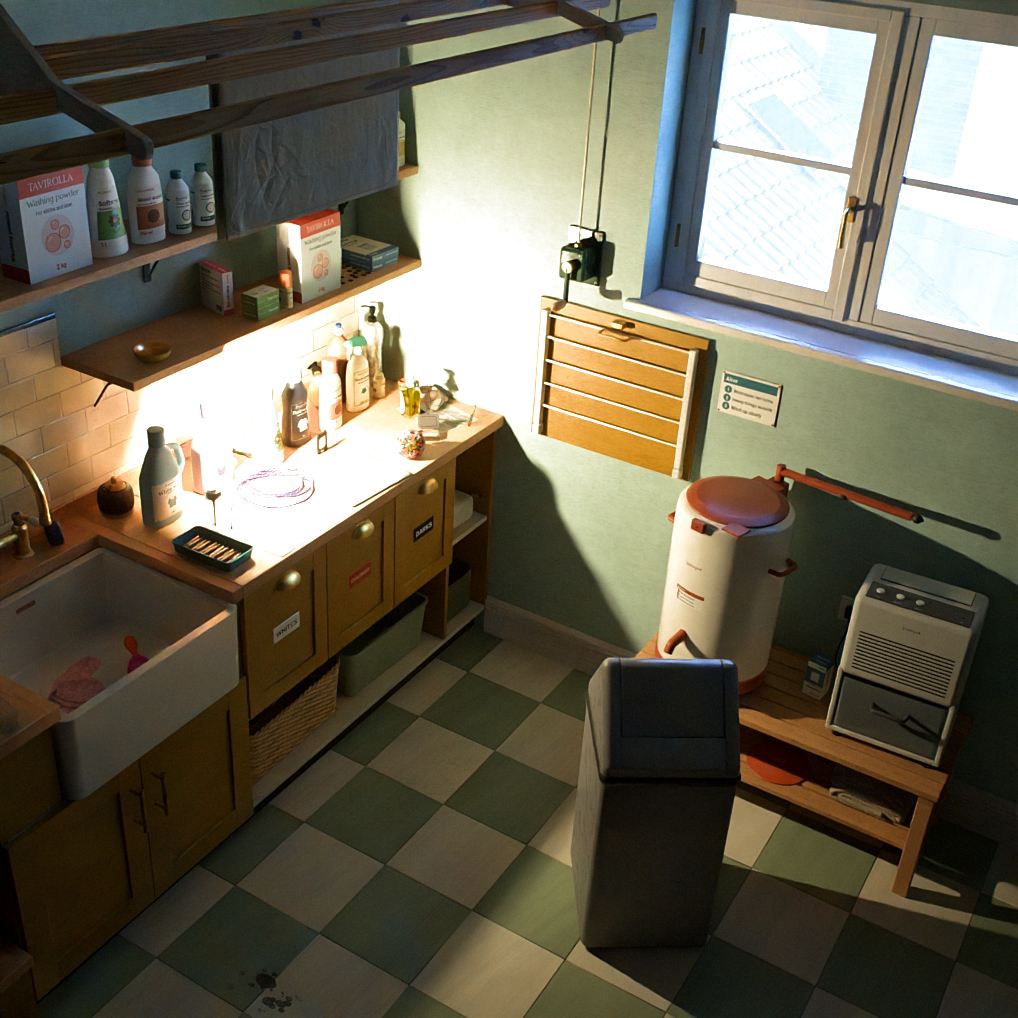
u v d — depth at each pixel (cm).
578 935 340.7
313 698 382.0
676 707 308.8
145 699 297.2
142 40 165.4
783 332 358.3
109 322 337.2
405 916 342.8
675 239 376.0
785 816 386.5
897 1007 326.3
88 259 297.3
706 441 382.2
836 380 352.0
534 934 340.1
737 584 348.4
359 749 401.5
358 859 360.1
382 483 371.7
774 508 349.7
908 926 350.7
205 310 360.2
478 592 456.2
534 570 440.2
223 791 343.5
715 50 348.0
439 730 412.1
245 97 184.8
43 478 332.5
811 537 376.3
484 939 337.6
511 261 393.4
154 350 330.1
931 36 318.5
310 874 354.0
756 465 376.4
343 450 388.7
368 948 332.5
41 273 286.0
